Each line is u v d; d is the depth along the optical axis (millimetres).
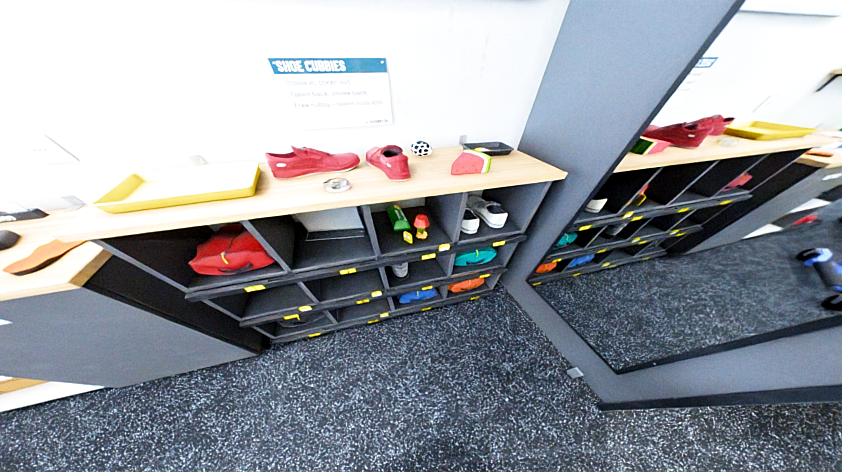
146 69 553
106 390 1050
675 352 641
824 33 336
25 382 929
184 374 1102
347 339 1238
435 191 625
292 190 612
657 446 897
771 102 392
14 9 448
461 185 635
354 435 924
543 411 986
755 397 526
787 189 402
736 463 859
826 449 889
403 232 937
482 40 679
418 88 735
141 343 757
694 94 470
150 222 494
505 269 1166
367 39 613
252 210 533
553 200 900
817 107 357
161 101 604
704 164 486
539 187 792
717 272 516
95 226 483
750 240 458
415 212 1057
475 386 1061
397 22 602
